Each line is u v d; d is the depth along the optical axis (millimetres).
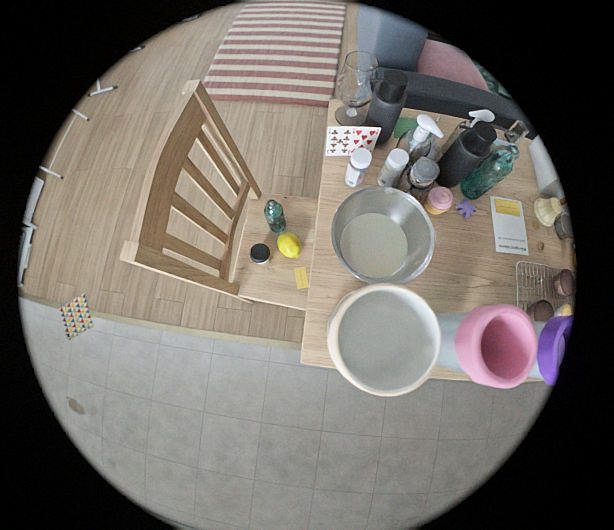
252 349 1245
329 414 1172
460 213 559
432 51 939
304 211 891
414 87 830
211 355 1247
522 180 573
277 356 1234
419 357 320
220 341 1259
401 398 1172
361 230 526
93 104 1645
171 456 1152
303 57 1609
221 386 1215
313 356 512
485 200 565
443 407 1153
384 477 1100
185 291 1316
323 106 1514
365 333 389
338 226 504
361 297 369
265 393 1202
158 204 445
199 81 458
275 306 1283
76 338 1286
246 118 1519
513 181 573
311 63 1593
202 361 1242
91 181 1485
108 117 1594
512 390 1147
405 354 351
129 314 1303
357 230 527
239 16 1759
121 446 1164
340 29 1666
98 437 1173
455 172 501
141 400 1212
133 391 1222
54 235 1423
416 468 1100
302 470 1123
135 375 1238
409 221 502
